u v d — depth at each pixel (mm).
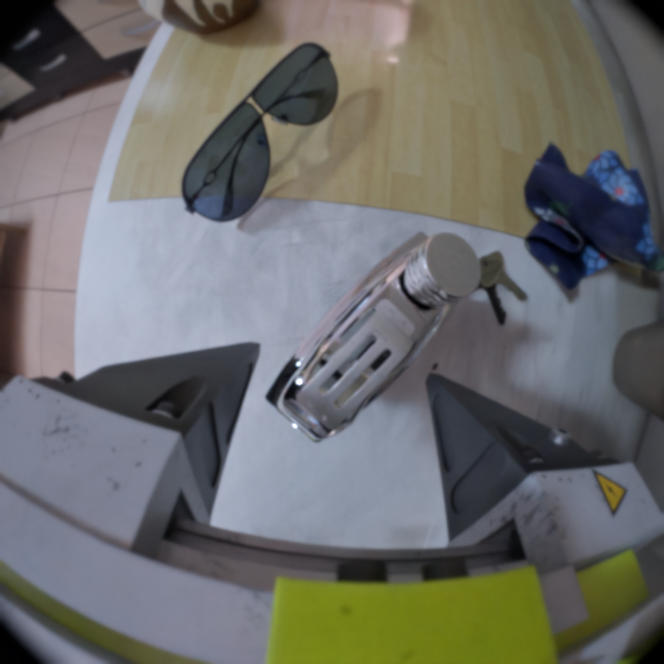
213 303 193
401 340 82
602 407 207
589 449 210
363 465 204
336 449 202
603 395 206
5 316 885
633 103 185
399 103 184
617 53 178
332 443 202
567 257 183
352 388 90
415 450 204
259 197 184
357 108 184
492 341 200
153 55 174
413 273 86
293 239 192
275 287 194
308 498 205
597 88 183
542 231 176
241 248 191
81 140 843
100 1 353
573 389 205
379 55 180
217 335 195
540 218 192
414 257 85
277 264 193
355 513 206
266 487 203
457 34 178
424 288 84
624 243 148
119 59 670
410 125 185
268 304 194
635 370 168
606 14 155
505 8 174
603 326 202
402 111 184
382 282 93
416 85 183
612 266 197
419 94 183
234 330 195
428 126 186
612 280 199
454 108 185
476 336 199
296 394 83
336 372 90
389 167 188
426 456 204
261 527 206
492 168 189
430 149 187
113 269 189
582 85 182
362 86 182
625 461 214
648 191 194
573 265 182
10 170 827
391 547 210
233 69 178
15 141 812
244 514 205
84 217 874
